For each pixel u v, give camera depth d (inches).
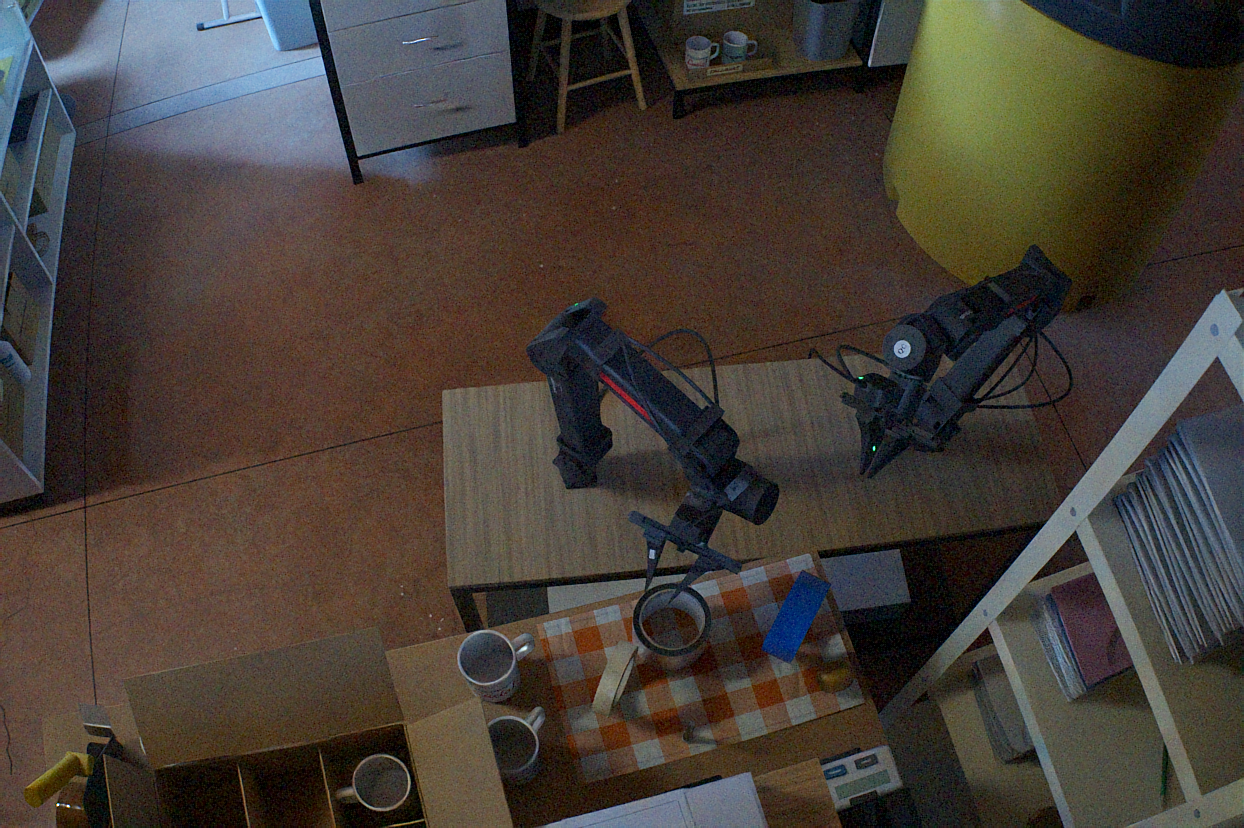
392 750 55.36
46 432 104.04
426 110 115.44
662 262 116.80
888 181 122.13
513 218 120.02
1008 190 101.95
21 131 109.28
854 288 115.45
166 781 50.60
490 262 116.52
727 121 129.32
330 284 114.80
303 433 104.63
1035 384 109.21
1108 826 44.28
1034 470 68.81
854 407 57.46
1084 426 106.49
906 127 113.05
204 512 99.60
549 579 64.60
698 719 56.93
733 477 53.99
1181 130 88.27
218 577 95.96
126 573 95.70
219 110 131.07
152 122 130.48
